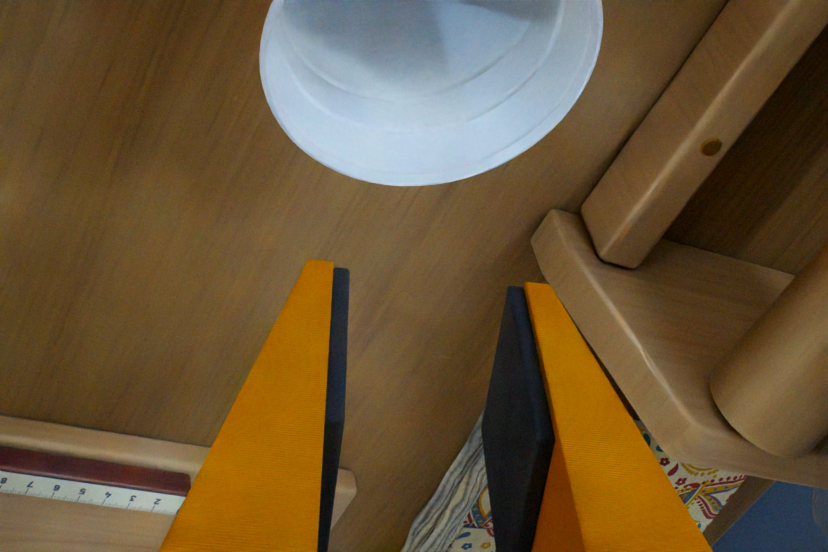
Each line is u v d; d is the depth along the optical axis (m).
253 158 0.459
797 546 0.714
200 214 0.472
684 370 0.463
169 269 0.487
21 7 0.402
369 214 0.488
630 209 0.474
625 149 0.485
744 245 0.540
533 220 0.506
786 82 0.484
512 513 0.141
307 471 0.120
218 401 0.541
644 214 0.473
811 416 0.434
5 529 0.548
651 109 0.477
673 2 0.449
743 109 0.448
